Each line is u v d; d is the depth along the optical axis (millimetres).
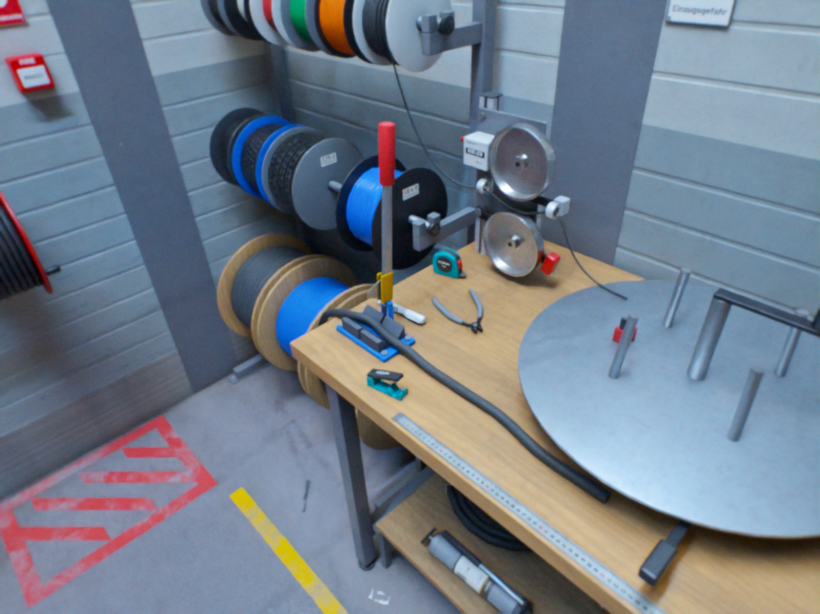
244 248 2116
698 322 1019
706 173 1115
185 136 1893
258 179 1702
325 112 1986
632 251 1317
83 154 1699
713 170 1102
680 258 1234
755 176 1052
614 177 1263
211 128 1945
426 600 1606
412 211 1433
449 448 923
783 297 1109
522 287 1306
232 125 1876
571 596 1362
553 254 1229
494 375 1063
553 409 858
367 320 1166
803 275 1065
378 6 1179
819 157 965
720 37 995
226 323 2200
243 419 2223
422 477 1735
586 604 1345
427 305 1262
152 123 1799
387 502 1666
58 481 2010
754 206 1076
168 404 2285
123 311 1991
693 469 757
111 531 1834
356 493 1462
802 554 749
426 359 1110
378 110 1769
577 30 1179
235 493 1935
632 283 1133
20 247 1393
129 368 2099
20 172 1605
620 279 1315
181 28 1747
